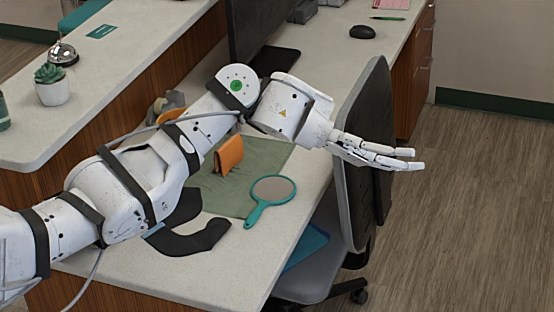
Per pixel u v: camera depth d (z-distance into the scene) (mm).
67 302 1925
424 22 3246
